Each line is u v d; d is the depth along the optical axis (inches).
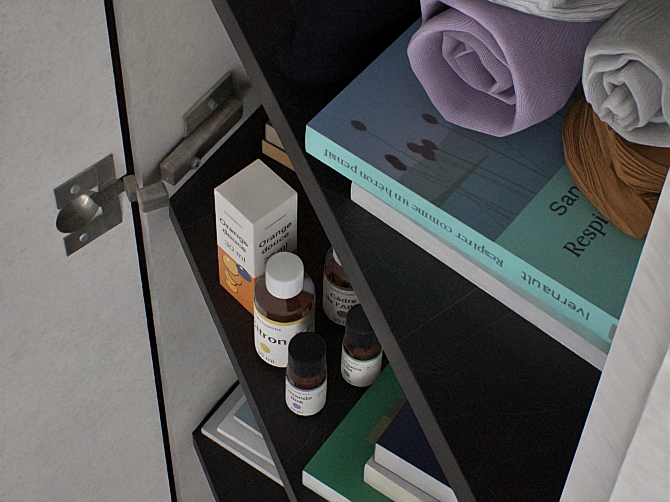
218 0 28.00
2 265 38.01
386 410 36.69
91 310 42.31
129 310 43.73
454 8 23.74
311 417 37.37
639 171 22.85
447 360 23.22
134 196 39.09
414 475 34.22
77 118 36.20
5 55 33.00
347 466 35.79
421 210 23.79
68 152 36.83
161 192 38.85
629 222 23.14
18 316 39.99
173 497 71.75
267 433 37.15
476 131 24.36
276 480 50.64
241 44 27.29
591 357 23.16
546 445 22.42
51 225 38.33
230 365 51.62
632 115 22.29
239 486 50.58
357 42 25.83
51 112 35.38
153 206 39.00
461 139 24.25
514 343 23.43
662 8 22.58
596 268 22.88
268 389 37.79
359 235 24.52
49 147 36.19
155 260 42.36
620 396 13.82
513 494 21.95
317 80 25.92
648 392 13.21
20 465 45.26
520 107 23.50
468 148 24.15
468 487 22.03
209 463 51.04
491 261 23.47
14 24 32.55
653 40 21.97
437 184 23.72
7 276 38.47
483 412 22.71
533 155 24.11
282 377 38.00
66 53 34.36
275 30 27.06
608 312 22.43
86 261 40.51
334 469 35.74
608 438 14.40
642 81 22.16
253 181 36.44
